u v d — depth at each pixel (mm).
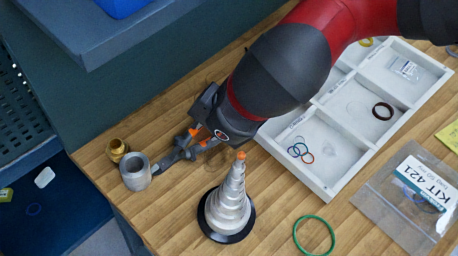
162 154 768
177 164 760
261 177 760
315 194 751
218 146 787
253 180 755
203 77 873
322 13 473
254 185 750
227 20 849
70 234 1305
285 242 700
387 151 811
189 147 755
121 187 728
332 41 468
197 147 757
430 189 760
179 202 722
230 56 910
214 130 549
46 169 1356
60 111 652
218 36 866
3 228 1304
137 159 707
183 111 823
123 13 412
